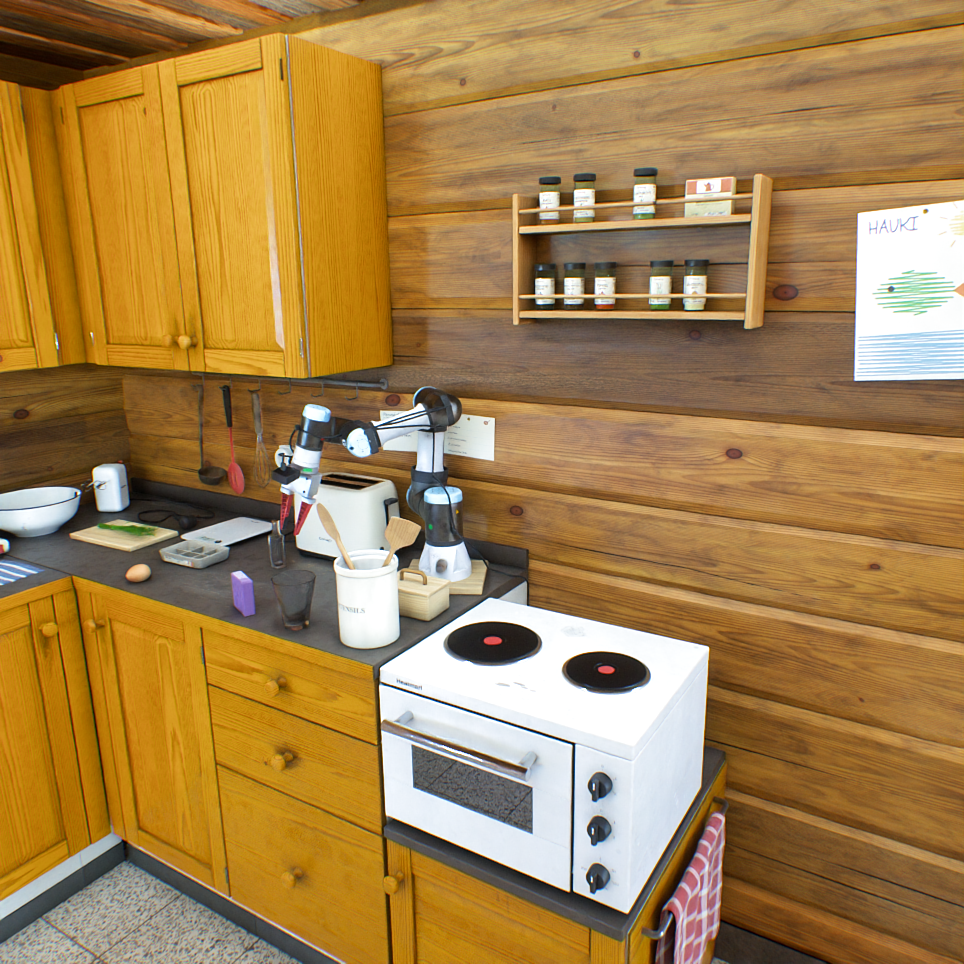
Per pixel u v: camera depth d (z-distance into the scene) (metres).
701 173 1.586
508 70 1.753
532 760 1.341
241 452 2.491
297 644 1.606
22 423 2.477
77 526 2.419
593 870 1.324
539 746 1.346
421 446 1.953
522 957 1.473
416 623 1.692
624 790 1.281
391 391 2.132
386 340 2.056
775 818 1.798
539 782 1.363
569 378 1.836
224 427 2.508
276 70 1.681
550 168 1.751
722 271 1.602
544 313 1.736
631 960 1.369
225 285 1.907
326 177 1.808
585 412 1.838
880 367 1.487
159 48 2.249
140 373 2.683
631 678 1.444
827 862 1.755
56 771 2.044
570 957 1.410
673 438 1.734
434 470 1.960
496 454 1.987
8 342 2.094
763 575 1.692
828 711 1.687
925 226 1.401
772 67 1.479
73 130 2.077
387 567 1.554
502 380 1.932
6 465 2.443
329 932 1.767
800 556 1.642
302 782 1.703
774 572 1.678
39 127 2.109
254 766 1.782
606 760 1.287
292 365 1.841
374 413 2.169
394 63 1.901
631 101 1.628
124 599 1.905
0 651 1.888
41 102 2.106
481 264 1.892
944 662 1.541
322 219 1.813
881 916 1.716
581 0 1.636
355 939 1.723
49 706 2.005
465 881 1.505
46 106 2.118
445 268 1.947
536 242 1.799
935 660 1.549
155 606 1.843
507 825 1.423
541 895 1.405
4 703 1.911
